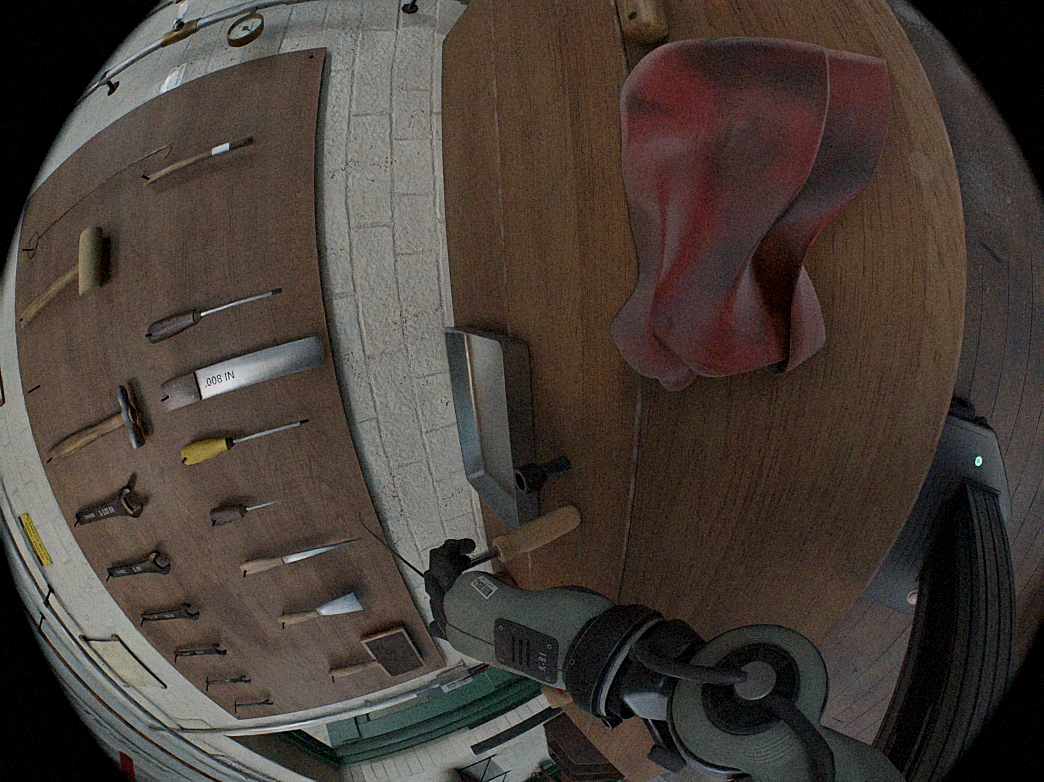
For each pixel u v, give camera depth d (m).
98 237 0.131
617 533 0.329
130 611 0.252
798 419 0.155
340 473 0.530
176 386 0.311
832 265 0.116
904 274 0.082
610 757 0.524
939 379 0.077
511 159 0.317
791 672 0.072
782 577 0.174
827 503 0.143
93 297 0.170
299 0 0.151
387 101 0.386
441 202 0.509
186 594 0.365
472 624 0.173
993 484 0.189
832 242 0.111
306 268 0.410
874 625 0.580
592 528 0.367
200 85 0.157
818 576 0.149
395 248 0.496
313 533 0.523
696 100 0.133
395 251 0.497
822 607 0.144
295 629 0.532
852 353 0.119
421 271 0.533
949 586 0.191
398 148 0.434
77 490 0.177
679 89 0.134
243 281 0.357
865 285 0.103
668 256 0.168
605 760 1.193
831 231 0.110
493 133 0.330
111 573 0.222
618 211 0.226
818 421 0.144
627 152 0.163
